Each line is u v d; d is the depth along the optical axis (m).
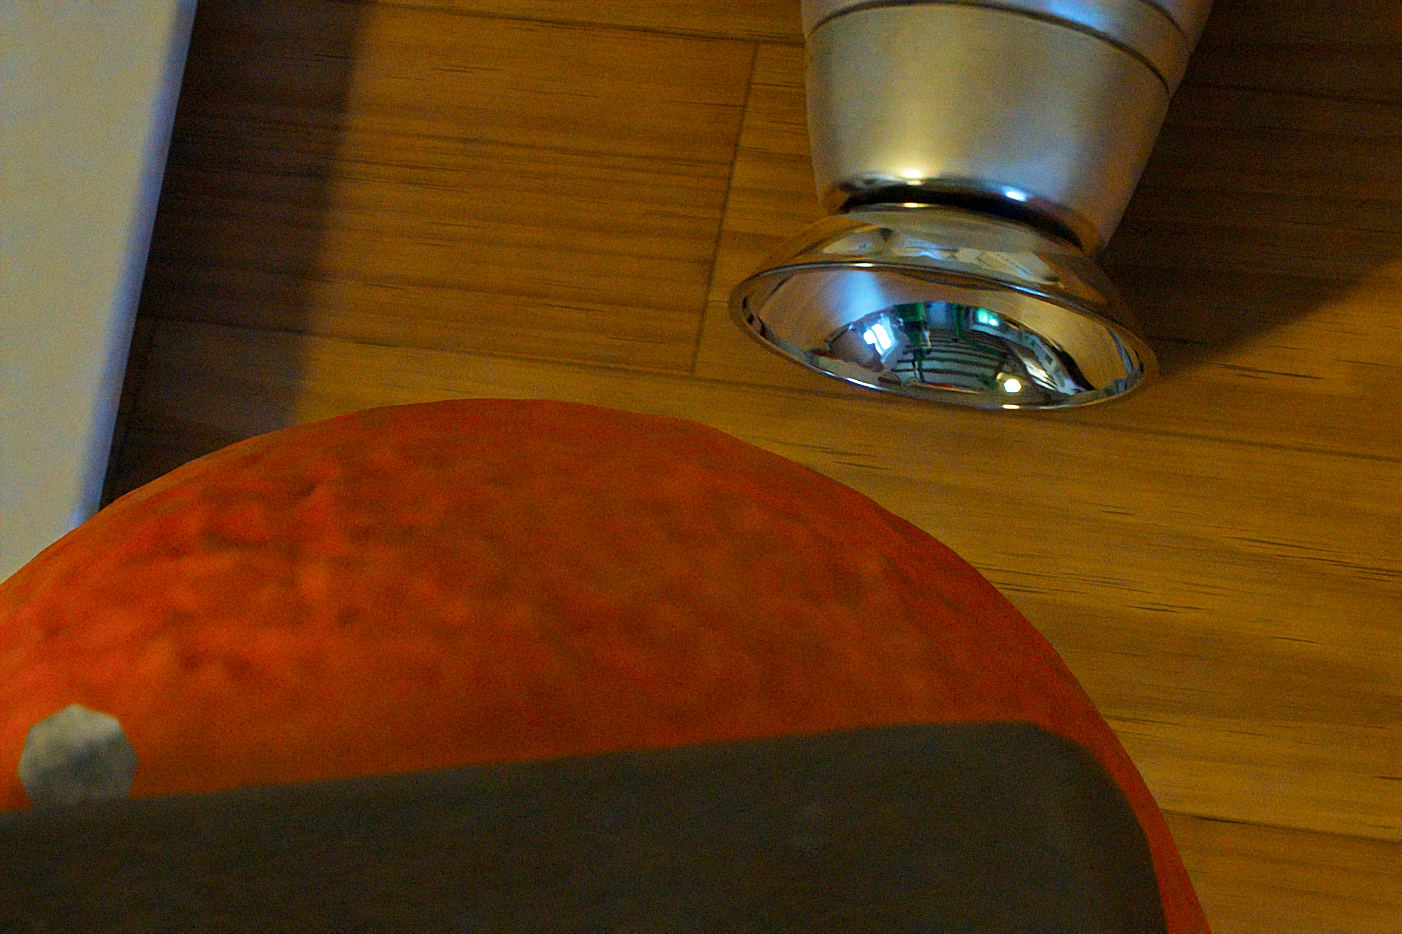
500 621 0.160
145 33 0.461
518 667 0.159
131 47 0.460
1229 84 0.459
